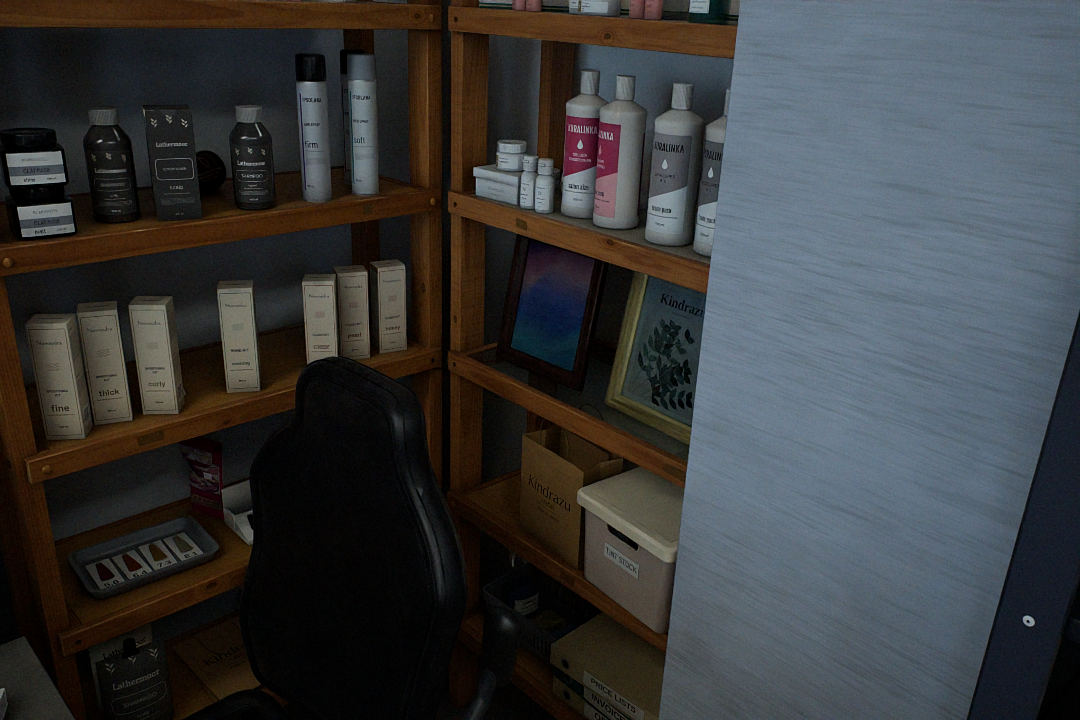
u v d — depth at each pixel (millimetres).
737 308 1226
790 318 1169
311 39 2020
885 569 1151
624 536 1801
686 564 1408
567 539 1894
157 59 1815
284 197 1782
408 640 1454
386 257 2334
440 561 1386
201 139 1922
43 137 1402
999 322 978
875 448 1122
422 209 1888
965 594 1080
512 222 1761
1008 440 1000
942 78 964
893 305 1062
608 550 1764
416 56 1832
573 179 1691
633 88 1583
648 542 1642
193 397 1756
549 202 1736
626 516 1704
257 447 2244
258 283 2112
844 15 1026
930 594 1113
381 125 2206
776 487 1247
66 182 1434
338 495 1571
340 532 1582
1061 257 919
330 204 1739
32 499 1544
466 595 1415
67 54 1705
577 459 1995
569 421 1773
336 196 1809
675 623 1457
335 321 1861
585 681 1934
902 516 1117
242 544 1927
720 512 1332
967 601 1080
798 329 1164
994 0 911
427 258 1966
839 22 1032
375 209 1810
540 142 2028
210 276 2027
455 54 1800
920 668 1147
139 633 1959
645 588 1700
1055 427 797
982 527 1045
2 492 1743
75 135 1756
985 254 973
